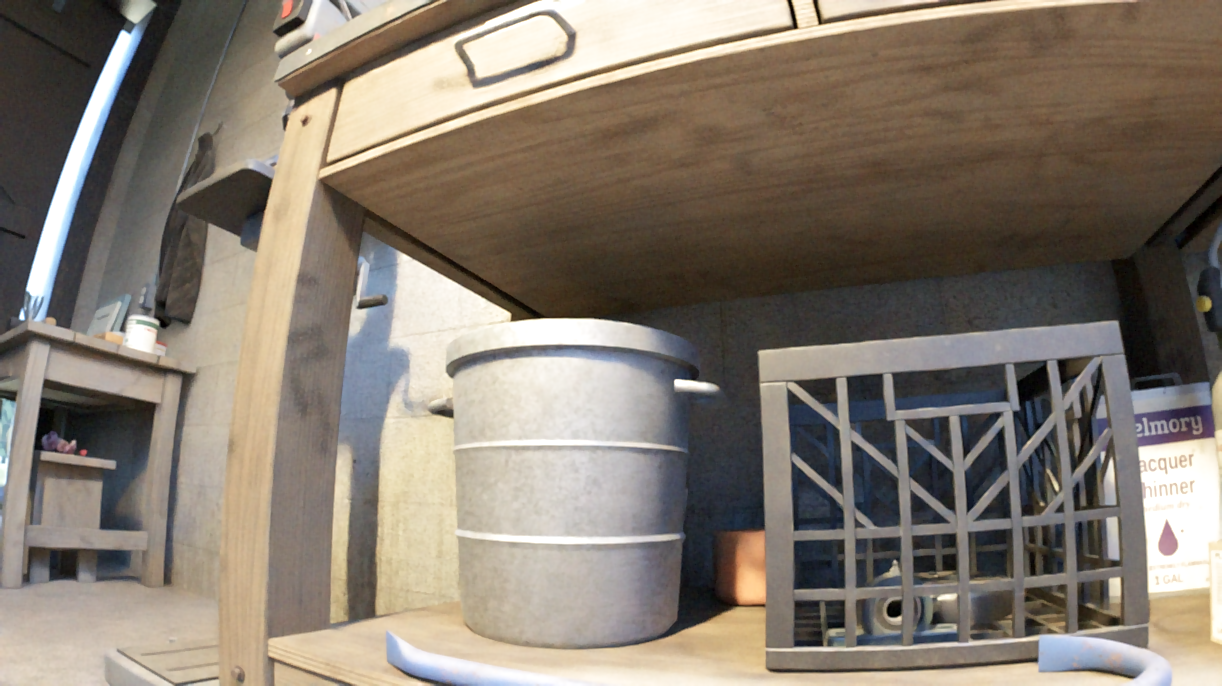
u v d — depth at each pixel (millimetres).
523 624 540
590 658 504
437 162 580
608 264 846
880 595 423
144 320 1614
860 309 990
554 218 707
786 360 495
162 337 1958
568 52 485
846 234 727
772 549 462
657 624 574
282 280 574
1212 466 460
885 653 407
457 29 559
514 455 573
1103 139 462
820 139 529
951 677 369
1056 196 582
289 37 1077
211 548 1559
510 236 755
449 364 659
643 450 586
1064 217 628
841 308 1005
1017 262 777
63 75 2365
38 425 2054
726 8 430
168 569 1644
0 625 821
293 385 553
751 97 475
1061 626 428
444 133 530
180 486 1695
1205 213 607
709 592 889
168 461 1643
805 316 1028
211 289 1860
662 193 645
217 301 1823
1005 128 475
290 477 536
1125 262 737
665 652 523
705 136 536
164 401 1654
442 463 1270
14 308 2179
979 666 382
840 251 780
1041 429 405
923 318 941
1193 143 434
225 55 2395
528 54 505
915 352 456
